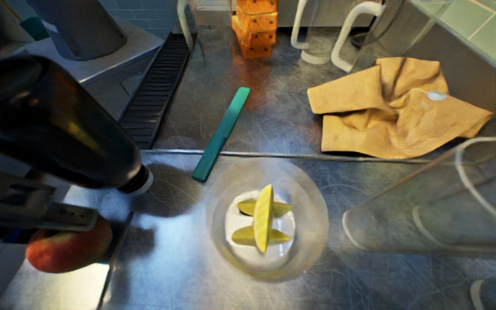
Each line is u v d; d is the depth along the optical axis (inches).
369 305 6.68
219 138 10.75
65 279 7.32
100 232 6.92
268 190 7.08
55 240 5.96
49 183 46.01
